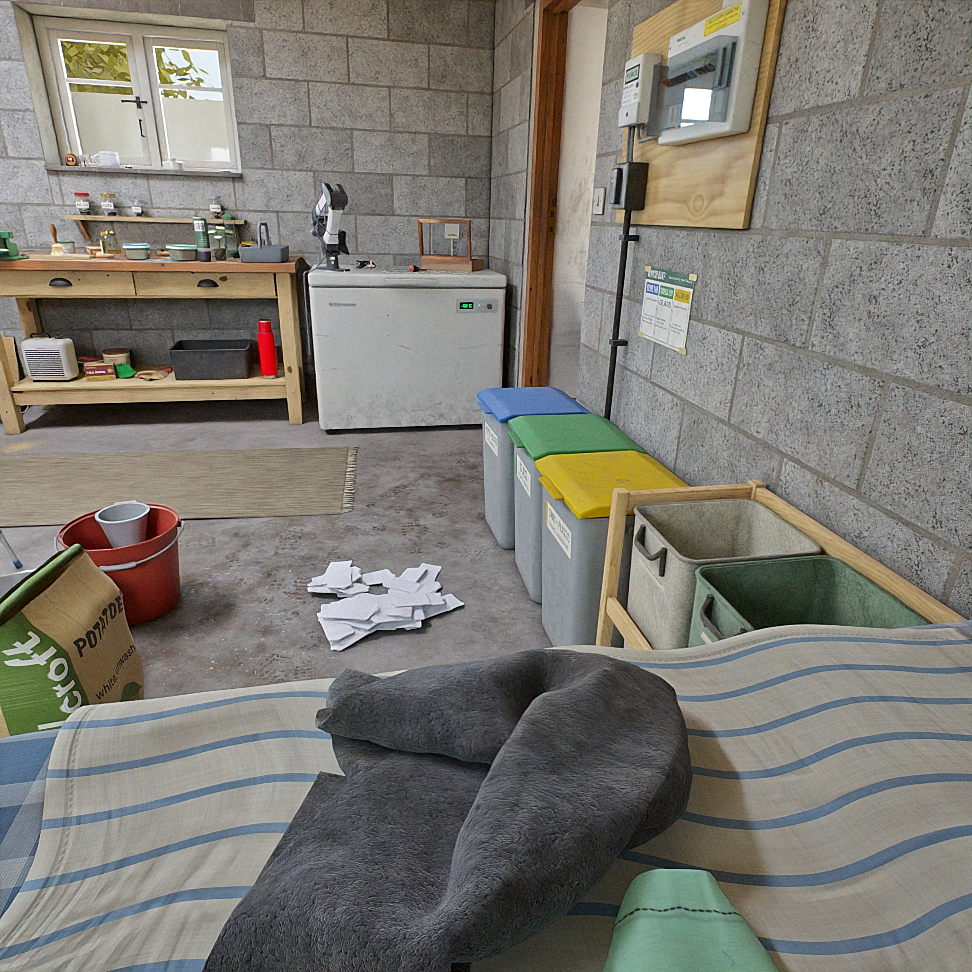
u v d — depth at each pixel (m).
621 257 2.067
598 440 1.933
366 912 0.238
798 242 1.338
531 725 0.323
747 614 1.219
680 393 1.847
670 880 0.268
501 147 3.679
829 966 0.257
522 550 2.155
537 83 3.062
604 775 0.303
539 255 3.325
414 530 2.524
